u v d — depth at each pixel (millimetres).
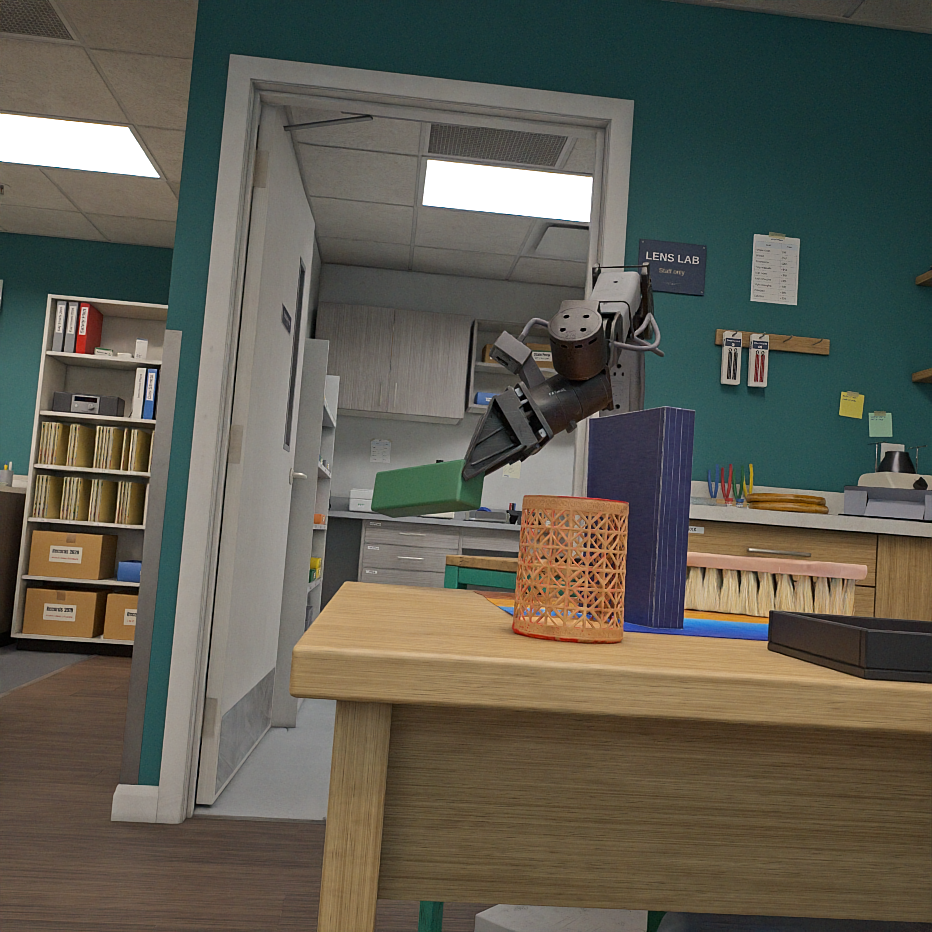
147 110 3617
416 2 2573
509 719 654
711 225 2603
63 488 5000
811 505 2001
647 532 724
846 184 2646
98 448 5039
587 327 974
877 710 493
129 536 5307
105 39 3095
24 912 1781
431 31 2571
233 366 2504
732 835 662
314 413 3656
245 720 2925
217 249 2466
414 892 641
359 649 474
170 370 2444
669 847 658
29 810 2376
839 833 669
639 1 2630
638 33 2623
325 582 5398
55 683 4102
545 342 5596
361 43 2551
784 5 2622
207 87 2506
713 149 2619
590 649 549
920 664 507
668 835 659
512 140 3653
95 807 2439
